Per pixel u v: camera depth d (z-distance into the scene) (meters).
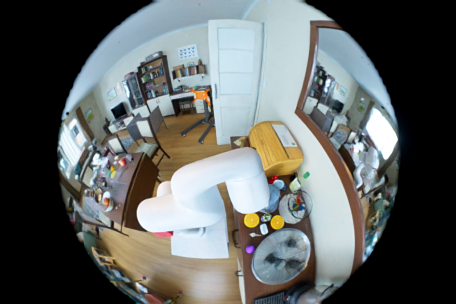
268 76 0.928
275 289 0.197
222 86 1.242
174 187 0.150
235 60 0.961
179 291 0.416
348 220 0.188
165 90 2.333
